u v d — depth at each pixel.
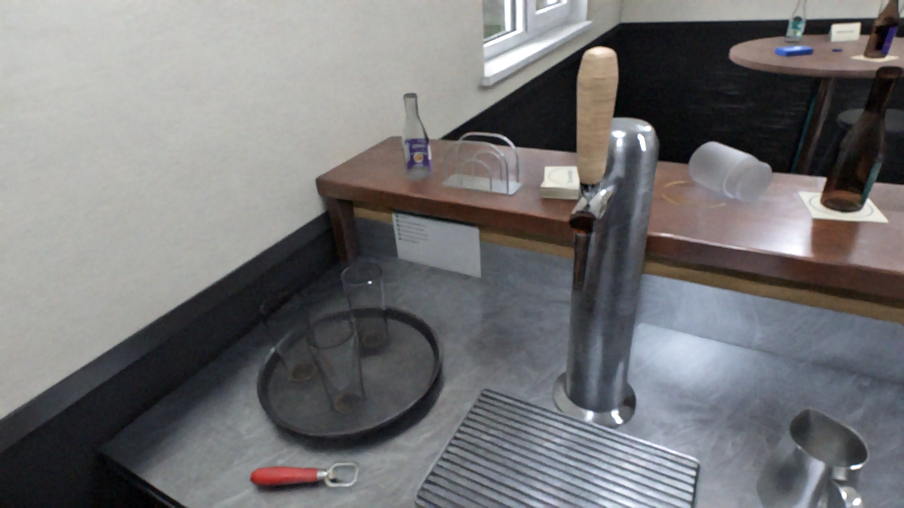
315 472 0.652
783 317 0.750
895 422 0.664
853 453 0.539
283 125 0.946
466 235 0.969
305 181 1.025
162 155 0.754
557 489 0.617
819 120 1.853
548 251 0.903
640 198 0.532
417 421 0.729
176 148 0.771
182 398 0.808
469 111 1.597
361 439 0.710
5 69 0.575
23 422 0.655
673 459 0.615
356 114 1.123
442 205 0.914
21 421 0.653
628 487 0.590
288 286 1.040
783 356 0.780
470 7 1.475
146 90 0.716
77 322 0.695
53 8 0.603
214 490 0.659
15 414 0.645
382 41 1.153
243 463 0.692
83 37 0.636
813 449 0.584
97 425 0.746
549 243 0.894
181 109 0.766
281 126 0.943
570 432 0.663
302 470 0.653
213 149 0.827
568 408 0.713
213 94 0.808
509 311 0.932
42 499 0.699
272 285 1.000
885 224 0.712
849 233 0.699
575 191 0.854
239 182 0.884
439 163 1.062
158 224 0.769
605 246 0.563
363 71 1.116
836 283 0.655
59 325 0.676
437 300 0.980
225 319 0.915
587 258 0.476
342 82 1.064
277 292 1.015
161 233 0.777
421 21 1.272
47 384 0.677
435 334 0.856
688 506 0.563
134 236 0.741
